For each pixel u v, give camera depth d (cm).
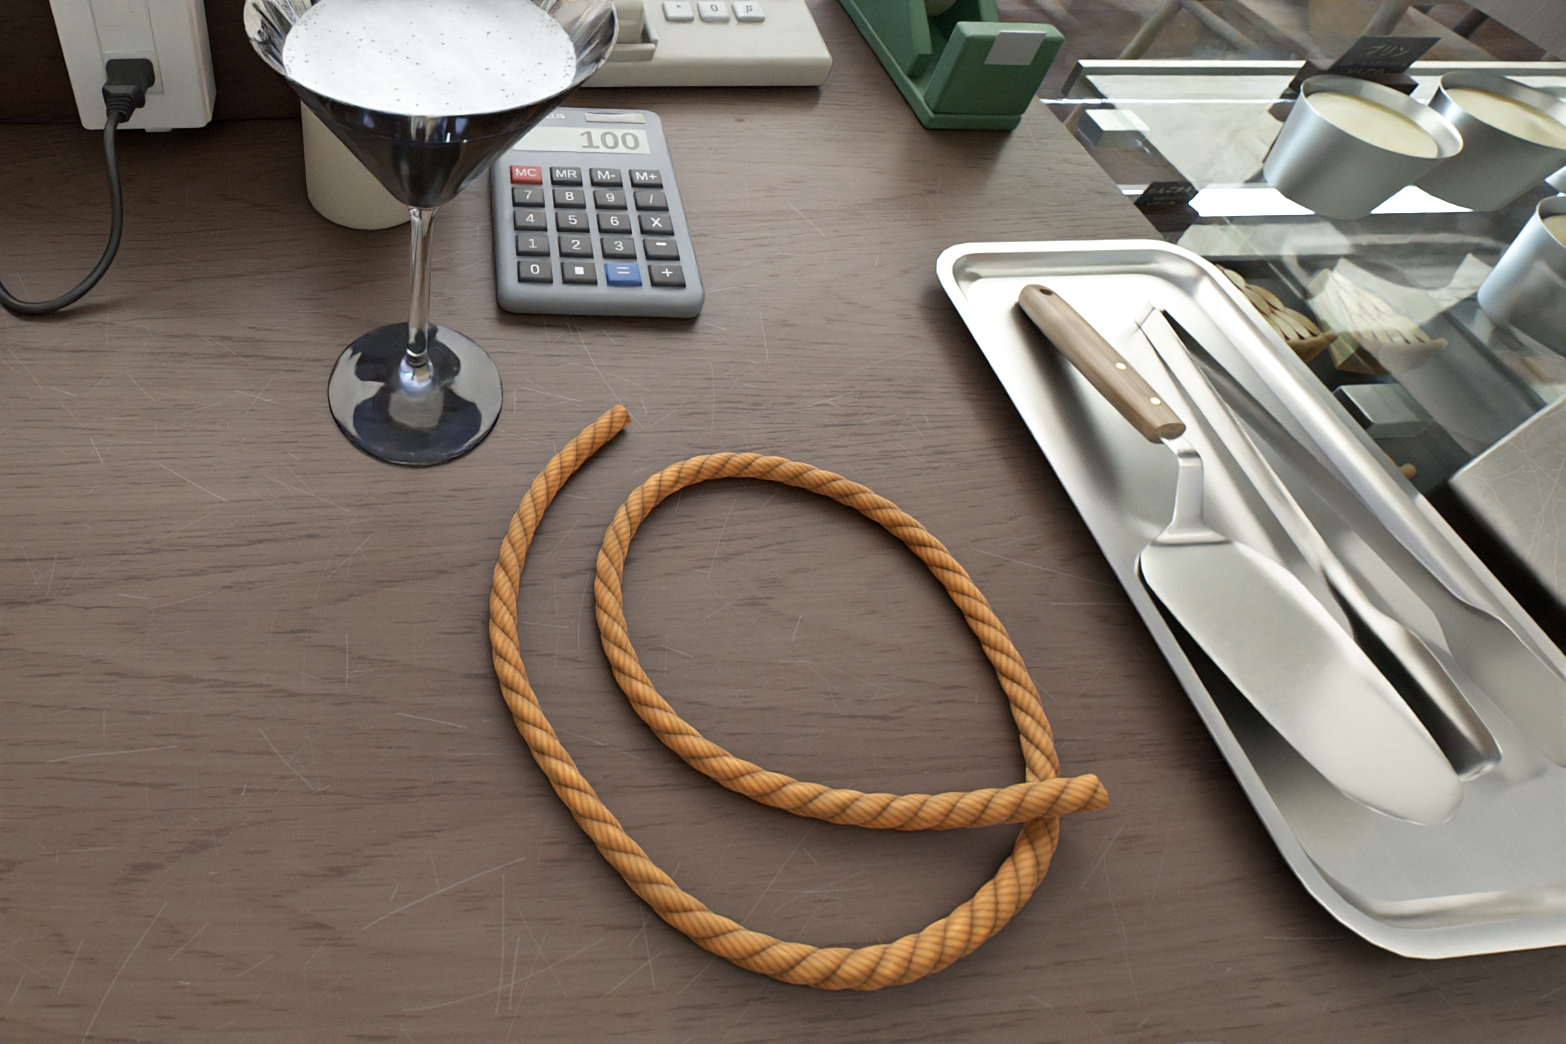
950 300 46.1
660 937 27.1
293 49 29.8
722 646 33.6
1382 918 26.5
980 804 28.5
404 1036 25.4
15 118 55.5
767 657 33.3
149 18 47.2
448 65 29.3
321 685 32.5
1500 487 34.4
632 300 44.4
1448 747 29.2
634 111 54.1
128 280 46.6
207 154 53.9
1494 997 25.6
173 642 33.5
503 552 35.3
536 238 46.8
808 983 25.7
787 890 28.0
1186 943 26.8
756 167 53.6
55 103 54.8
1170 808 29.5
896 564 35.9
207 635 33.7
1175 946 26.7
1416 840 28.3
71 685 32.3
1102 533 35.3
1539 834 28.3
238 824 29.3
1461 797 27.5
